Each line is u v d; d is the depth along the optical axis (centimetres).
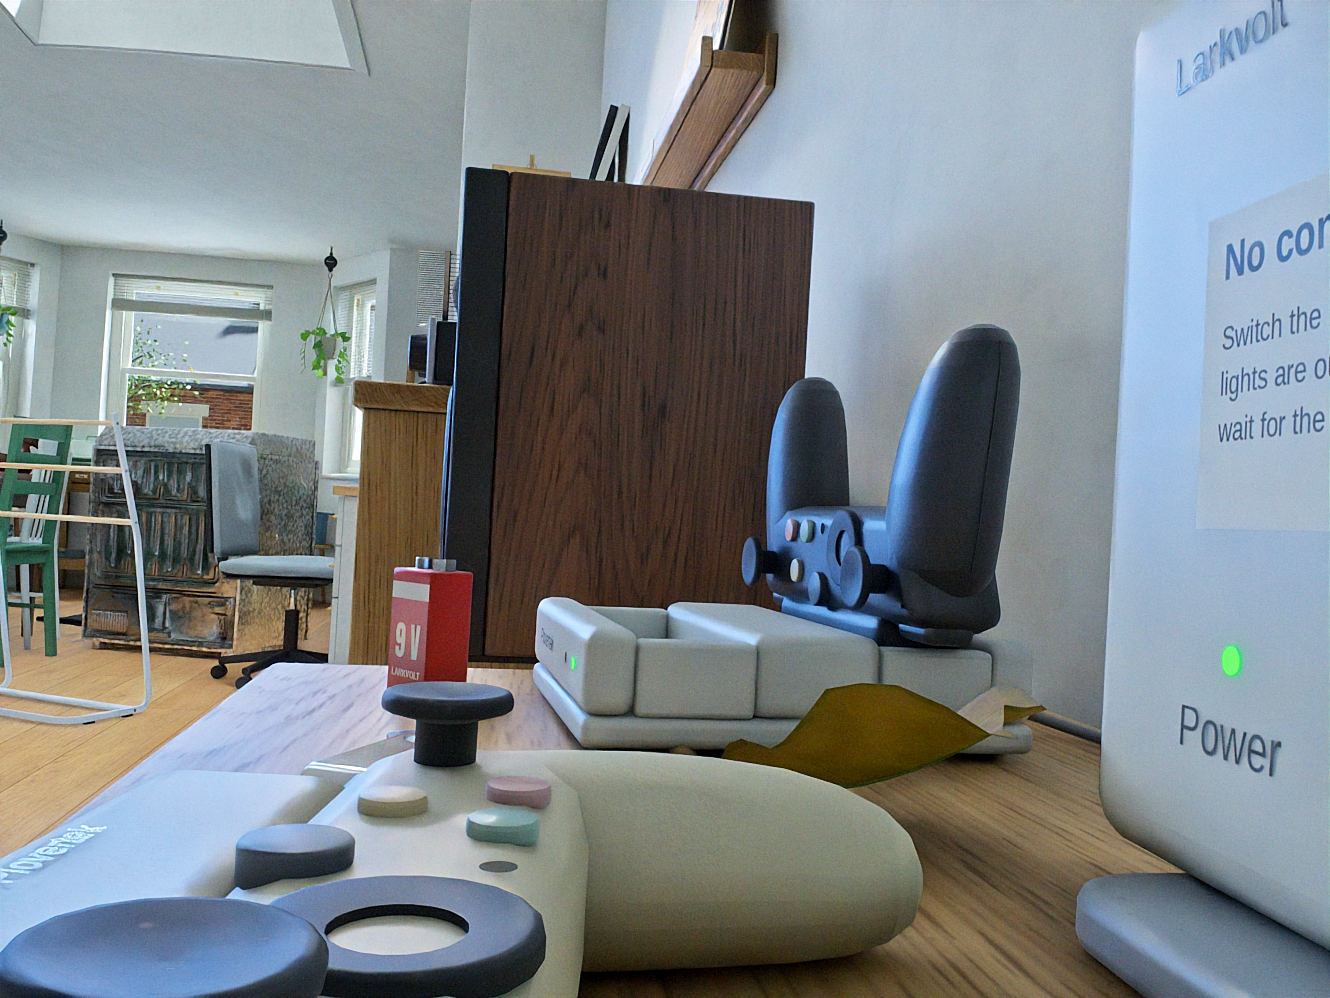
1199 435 18.8
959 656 33.6
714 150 131.6
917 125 71.4
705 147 130.8
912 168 71.8
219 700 390.0
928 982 17.2
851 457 80.2
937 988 17.0
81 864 11.5
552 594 68.9
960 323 63.1
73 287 794.7
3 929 9.6
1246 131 17.8
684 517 70.2
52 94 484.6
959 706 33.6
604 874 15.5
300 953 6.8
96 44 428.0
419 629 39.3
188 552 489.4
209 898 7.6
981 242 61.1
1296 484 16.2
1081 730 38.4
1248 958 15.3
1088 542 48.7
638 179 149.7
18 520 749.2
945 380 31.9
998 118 59.8
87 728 331.8
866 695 22.2
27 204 679.9
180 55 434.6
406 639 39.8
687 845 15.9
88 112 508.2
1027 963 18.2
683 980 16.8
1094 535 48.3
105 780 273.4
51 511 468.3
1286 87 16.7
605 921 15.5
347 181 601.6
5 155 577.5
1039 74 55.5
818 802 17.4
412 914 10.4
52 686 398.0
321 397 813.5
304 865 11.2
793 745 23.2
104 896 10.6
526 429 68.7
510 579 68.6
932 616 32.1
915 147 71.5
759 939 16.3
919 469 32.3
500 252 68.5
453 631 39.5
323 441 808.2
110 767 286.7
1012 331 56.8
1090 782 32.3
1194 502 18.8
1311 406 15.9
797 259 71.3
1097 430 48.5
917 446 32.4
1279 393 16.7
